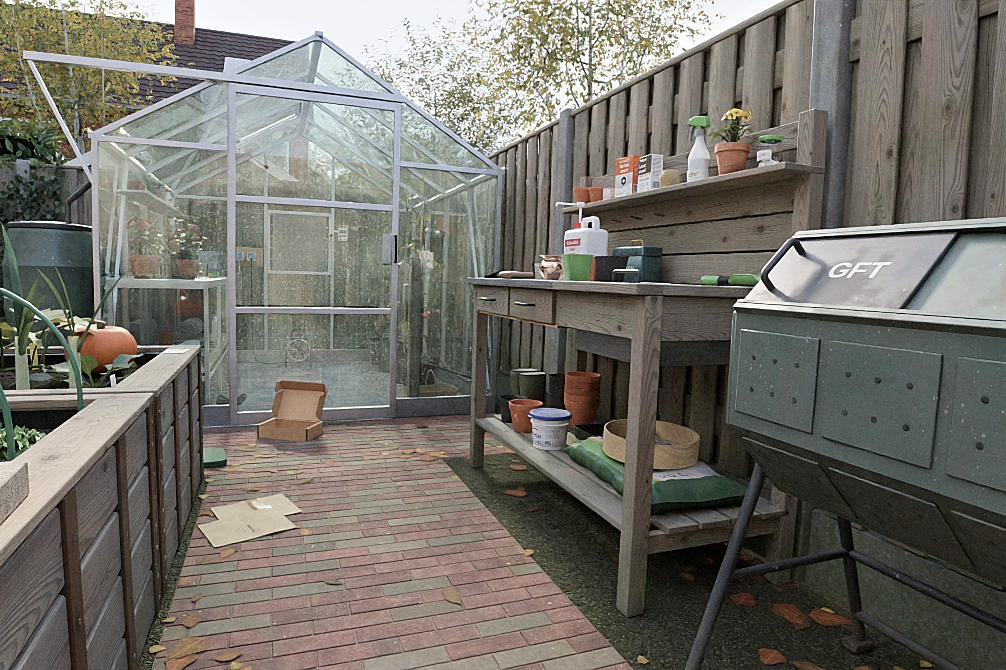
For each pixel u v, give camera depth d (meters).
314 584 1.718
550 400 2.848
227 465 2.744
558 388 2.811
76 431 1.135
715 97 2.188
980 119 1.367
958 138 1.387
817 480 1.043
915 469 0.818
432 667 1.366
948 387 0.776
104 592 1.075
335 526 2.127
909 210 1.538
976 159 1.378
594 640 1.490
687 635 1.522
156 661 1.336
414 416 3.868
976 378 0.738
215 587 1.675
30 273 3.217
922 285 0.869
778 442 1.058
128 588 1.225
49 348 2.276
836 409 0.934
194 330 4.957
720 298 1.612
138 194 3.560
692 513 1.722
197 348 2.417
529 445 2.390
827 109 1.705
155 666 1.318
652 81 2.610
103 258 5.517
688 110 2.334
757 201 1.905
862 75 1.624
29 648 0.742
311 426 3.224
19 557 0.716
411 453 3.044
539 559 1.928
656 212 2.418
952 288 0.825
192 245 3.520
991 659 1.317
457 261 5.306
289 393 3.437
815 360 0.972
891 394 0.847
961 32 1.371
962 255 0.856
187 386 2.170
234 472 2.653
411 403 3.829
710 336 1.613
